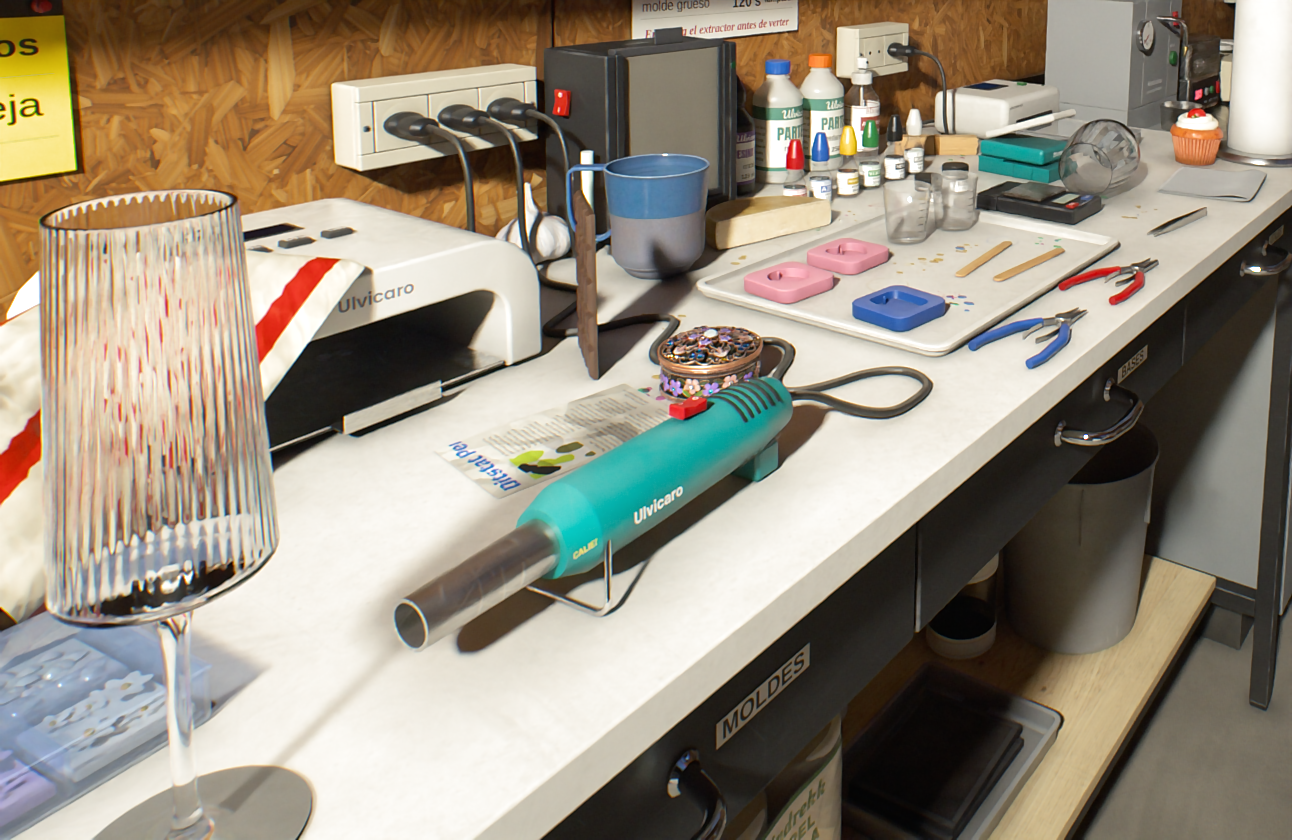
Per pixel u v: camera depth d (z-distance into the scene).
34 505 0.469
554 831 0.443
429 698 0.437
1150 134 1.675
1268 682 1.655
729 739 0.536
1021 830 1.196
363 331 0.779
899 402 0.720
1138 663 1.473
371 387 0.691
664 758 0.497
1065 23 1.857
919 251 1.036
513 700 0.438
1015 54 1.954
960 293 0.924
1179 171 1.408
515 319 0.743
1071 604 1.470
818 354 0.792
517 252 0.740
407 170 0.960
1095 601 1.474
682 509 0.582
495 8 1.022
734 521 0.572
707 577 0.523
